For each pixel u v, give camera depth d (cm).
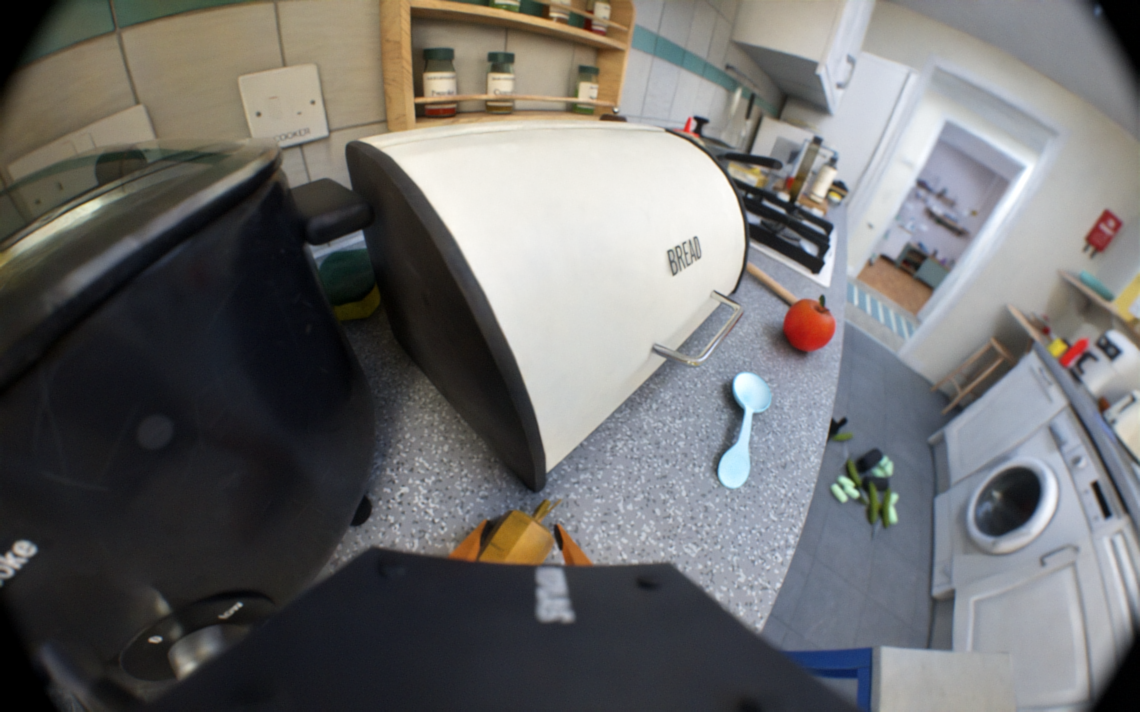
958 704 13.4
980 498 79.3
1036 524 46.8
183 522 5.5
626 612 5.7
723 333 24.6
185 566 5.5
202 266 5.7
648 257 20.9
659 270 21.7
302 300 10.7
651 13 48.2
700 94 79.5
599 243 17.9
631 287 19.6
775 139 121.6
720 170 33.1
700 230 26.3
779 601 83.6
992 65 71.3
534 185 16.5
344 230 12.6
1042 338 88.6
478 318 12.7
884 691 17.4
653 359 24.8
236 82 17.5
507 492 19.1
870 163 124.8
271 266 8.6
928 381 185.8
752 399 26.8
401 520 16.7
